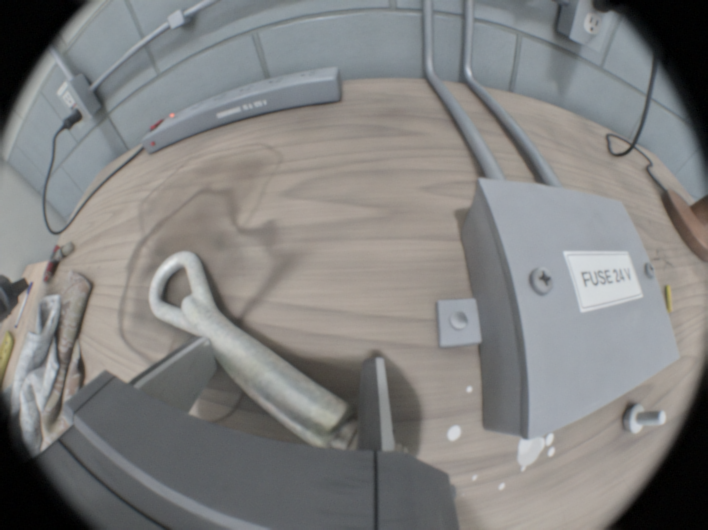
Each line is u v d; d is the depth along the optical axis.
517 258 0.085
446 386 0.106
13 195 0.254
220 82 0.303
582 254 0.080
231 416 0.108
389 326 0.126
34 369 0.080
